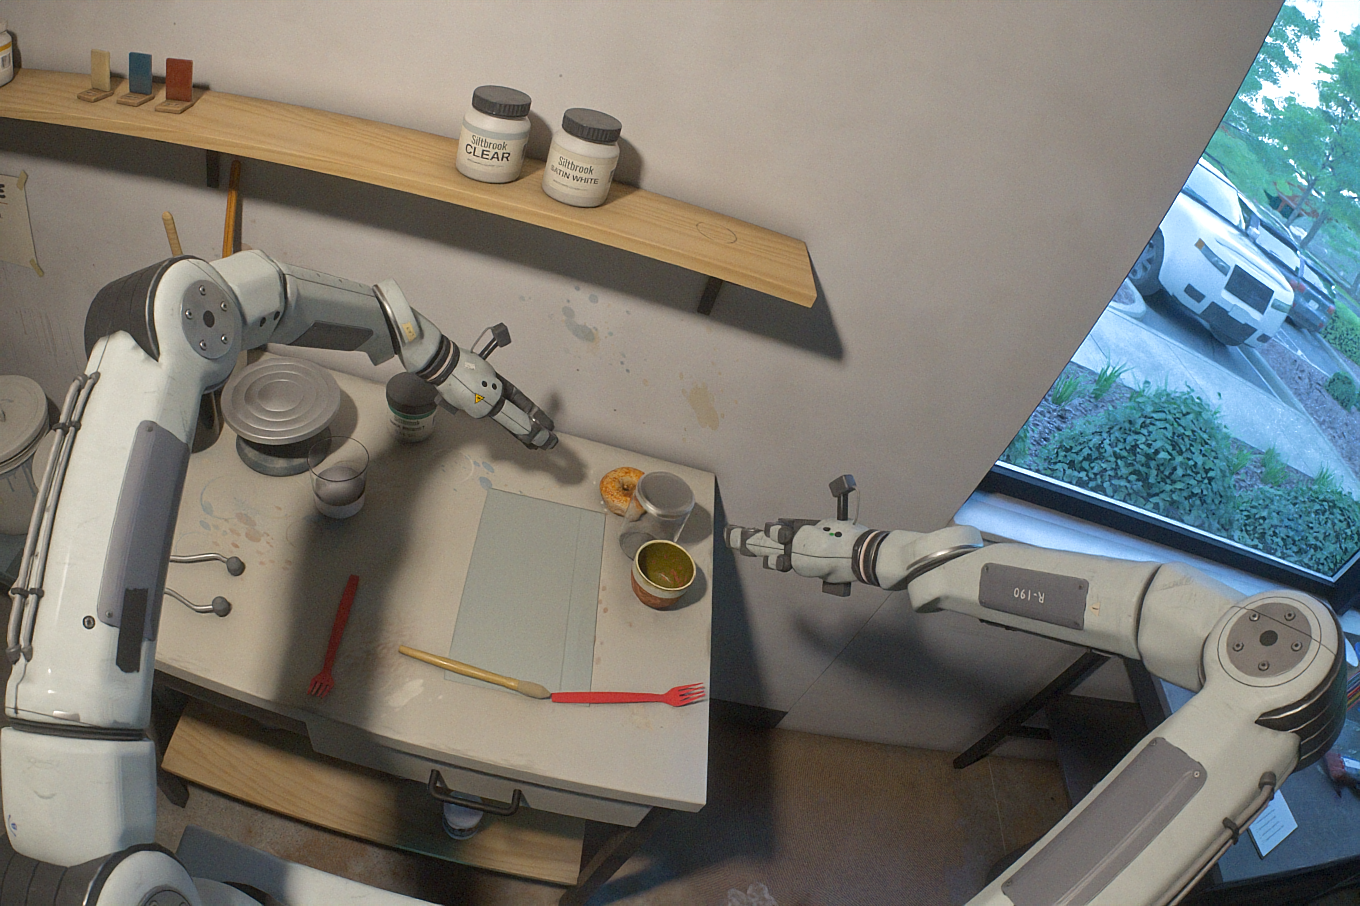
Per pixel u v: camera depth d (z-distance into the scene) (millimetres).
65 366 1202
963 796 1921
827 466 1283
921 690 1782
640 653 977
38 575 312
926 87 841
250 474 967
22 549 1115
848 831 1750
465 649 895
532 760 816
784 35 813
